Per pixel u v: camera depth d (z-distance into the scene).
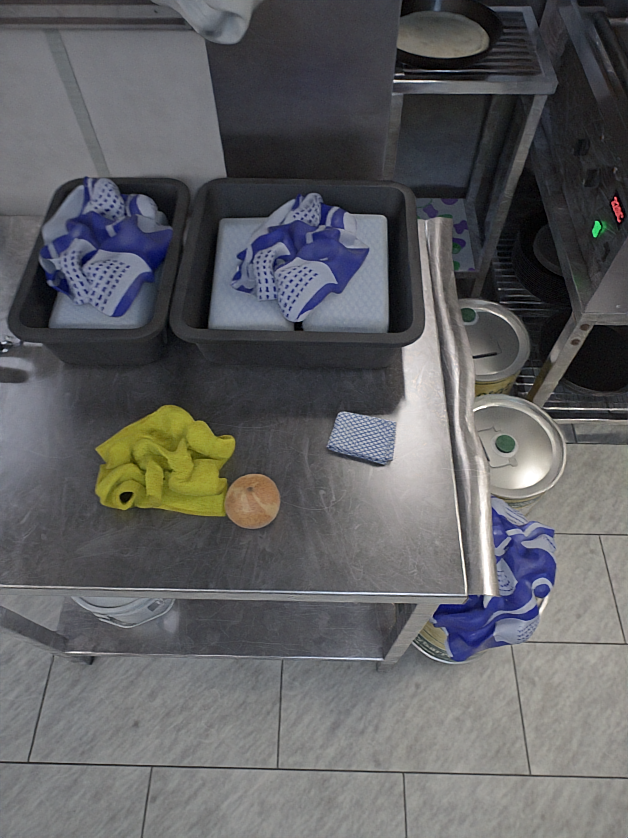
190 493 0.785
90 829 1.308
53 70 0.914
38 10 0.825
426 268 1.039
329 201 1.010
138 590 0.746
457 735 1.400
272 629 1.349
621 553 1.631
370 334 0.817
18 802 1.336
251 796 1.338
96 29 0.861
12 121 0.989
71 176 1.080
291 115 0.969
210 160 1.045
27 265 0.894
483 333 1.587
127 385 0.911
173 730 1.410
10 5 0.821
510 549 1.152
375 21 0.844
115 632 1.348
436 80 1.357
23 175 1.080
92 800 1.337
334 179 0.996
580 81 1.384
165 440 0.849
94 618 1.365
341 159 1.037
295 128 0.989
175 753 1.384
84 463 0.840
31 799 1.338
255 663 1.487
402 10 1.500
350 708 1.432
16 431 0.869
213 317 0.880
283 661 1.490
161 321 0.833
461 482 0.819
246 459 0.841
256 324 0.875
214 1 0.680
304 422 0.873
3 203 1.136
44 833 1.305
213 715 1.426
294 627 1.351
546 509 1.701
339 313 0.868
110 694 1.452
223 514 0.792
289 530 0.785
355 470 0.831
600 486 1.738
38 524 0.792
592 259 1.308
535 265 1.866
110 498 0.798
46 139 1.016
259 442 0.856
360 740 1.396
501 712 1.425
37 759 1.380
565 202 1.460
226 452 0.826
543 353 1.722
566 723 1.411
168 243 0.915
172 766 1.372
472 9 1.485
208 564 0.761
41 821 1.316
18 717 1.427
